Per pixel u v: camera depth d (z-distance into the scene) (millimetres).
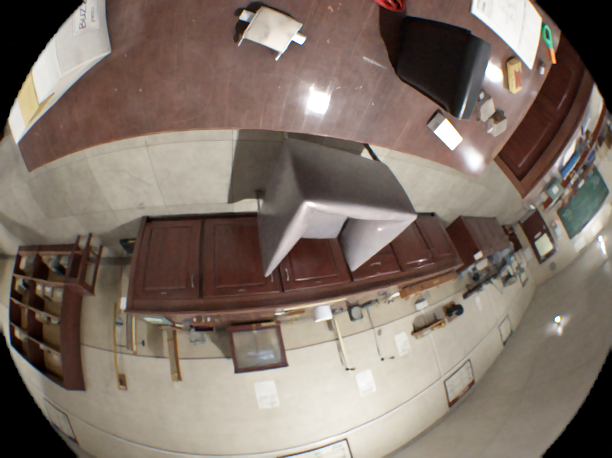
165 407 1080
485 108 241
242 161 1292
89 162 767
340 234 1531
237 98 219
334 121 285
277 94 229
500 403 980
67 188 772
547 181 707
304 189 725
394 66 210
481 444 551
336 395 1649
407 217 966
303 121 275
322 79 222
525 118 663
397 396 1721
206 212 1612
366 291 1568
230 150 1190
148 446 650
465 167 442
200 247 1428
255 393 1492
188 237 1420
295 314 1582
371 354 2004
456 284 2987
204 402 1278
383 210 871
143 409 945
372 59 200
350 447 1264
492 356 2232
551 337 1185
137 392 1035
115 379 983
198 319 1257
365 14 139
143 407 960
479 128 322
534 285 4232
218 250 1438
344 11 136
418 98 260
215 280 1308
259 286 1376
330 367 1829
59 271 1069
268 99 233
